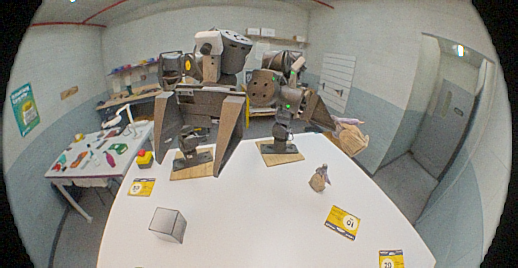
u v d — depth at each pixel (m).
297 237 0.350
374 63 1.362
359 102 1.795
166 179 0.506
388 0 0.699
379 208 0.397
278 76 0.292
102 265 0.145
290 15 2.264
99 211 0.921
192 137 0.512
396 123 1.237
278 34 2.472
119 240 0.245
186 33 2.009
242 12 2.057
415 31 0.605
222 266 0.272
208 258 0.285
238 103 0.167
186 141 0.492
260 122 3.102
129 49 1.728
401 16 0.673
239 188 0.507
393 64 1.086
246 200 0.464
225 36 0.179
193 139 0.513
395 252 0.228
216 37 0.155
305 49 2.779
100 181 0.570
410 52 0.796
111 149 0.757
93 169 0.552
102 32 1.203
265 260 0.294
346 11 1.433
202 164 0.587
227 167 0.598
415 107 1.327
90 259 0.415
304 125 3.091
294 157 0.656
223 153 0.165
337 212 0.409
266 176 0.565
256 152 0.697
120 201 0.366
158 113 0.168
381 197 0.440
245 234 0.359
